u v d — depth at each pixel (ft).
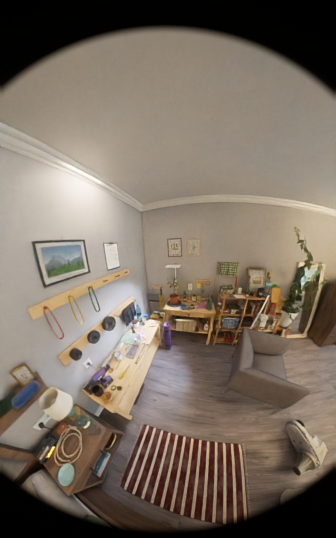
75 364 2.095
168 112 0.844
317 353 2.675
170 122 1.043
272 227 3.890
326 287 3.322
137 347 3.792
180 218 5.231
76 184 1.935
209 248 5.300
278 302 3.998
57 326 1.838
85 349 2.517
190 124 1.067
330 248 2.736
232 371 2.754
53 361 1.561
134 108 0.727
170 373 4.229
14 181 0.702
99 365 2.920
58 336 1.821
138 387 3.162
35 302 1.418
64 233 1.974
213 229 4.933
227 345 5.369
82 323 2.345
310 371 2.185
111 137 1.213
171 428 2.040
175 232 5.551
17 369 0.787
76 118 0.619
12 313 0.981
